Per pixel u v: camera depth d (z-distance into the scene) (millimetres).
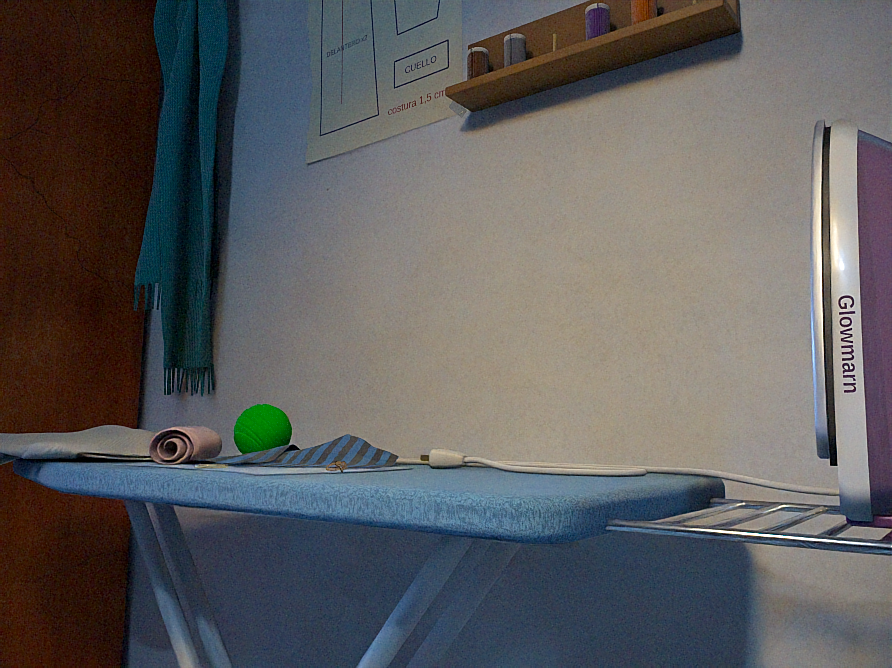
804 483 688
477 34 983
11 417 1154
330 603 1023
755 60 760
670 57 816
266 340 1168
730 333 743
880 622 640
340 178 1109
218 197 1288
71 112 1265
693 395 758
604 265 834
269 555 1107
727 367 741
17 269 1176
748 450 720
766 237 733
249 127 1257
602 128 856
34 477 838
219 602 1163
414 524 465
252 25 1286
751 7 768
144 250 1227
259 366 1171
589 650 793
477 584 664
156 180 1247
